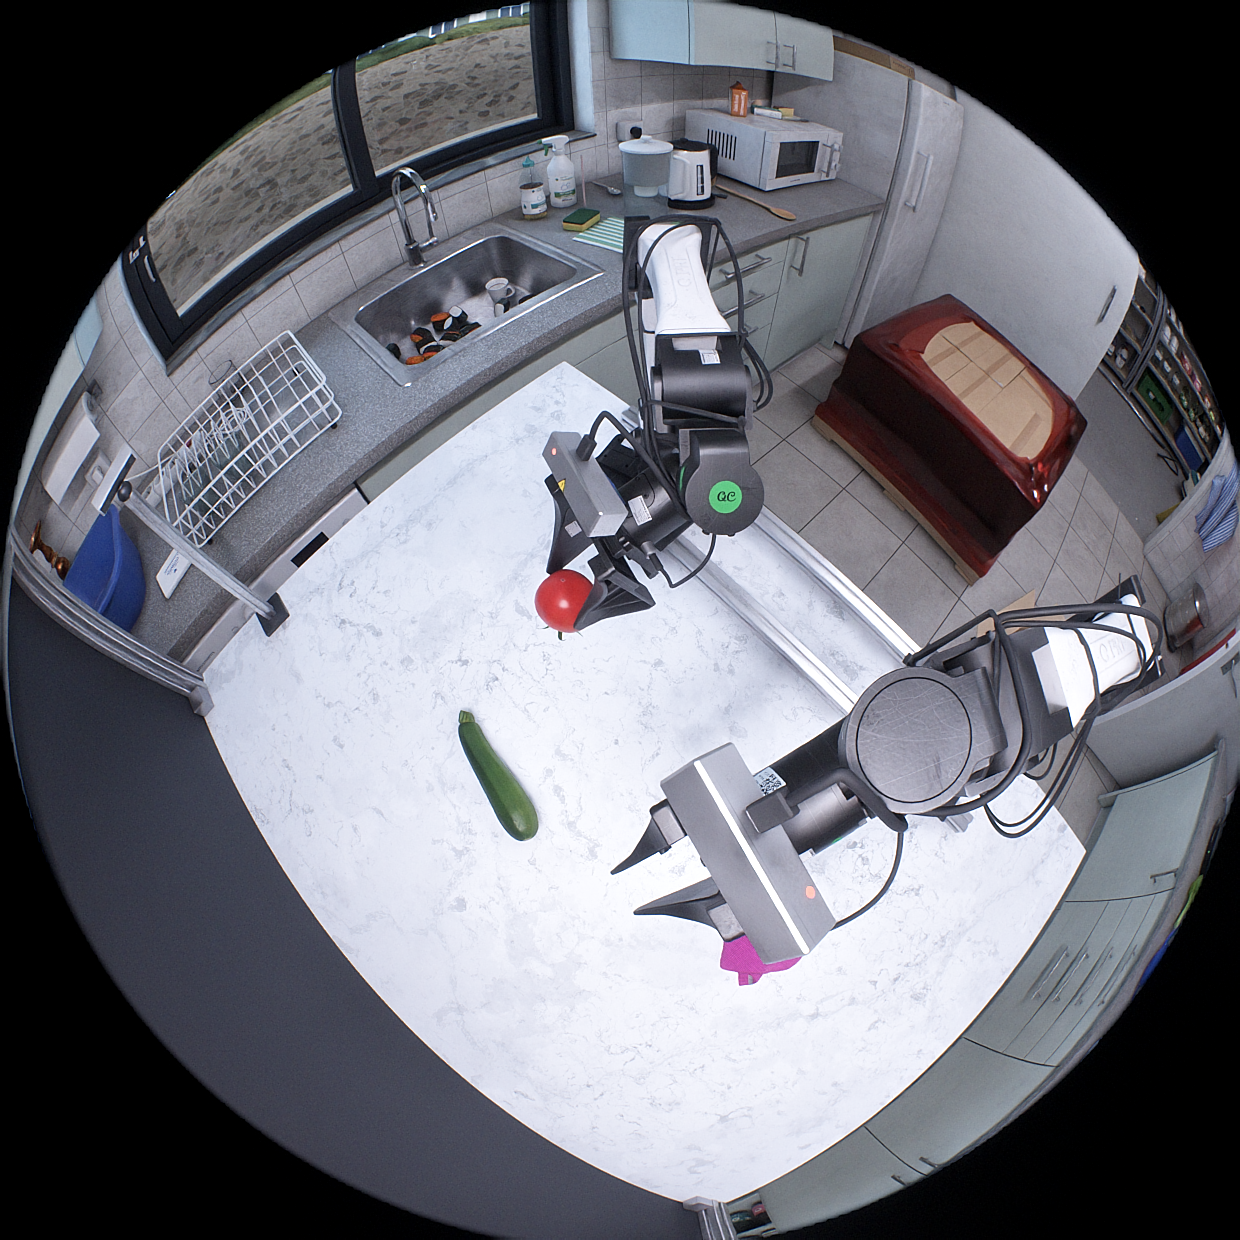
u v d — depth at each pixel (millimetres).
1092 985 649
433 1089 479
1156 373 1853
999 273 1600
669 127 1227
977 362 1546
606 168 1282
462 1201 225
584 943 656
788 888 181
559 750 753
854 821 247
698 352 399
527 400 977
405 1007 607
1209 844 456
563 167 1071
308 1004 450
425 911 668
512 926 664
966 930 627
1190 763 939
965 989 585
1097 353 1398
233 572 811
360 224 932
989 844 676
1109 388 2334
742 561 850
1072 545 1839
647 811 722
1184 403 1683
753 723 762
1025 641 237
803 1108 529
